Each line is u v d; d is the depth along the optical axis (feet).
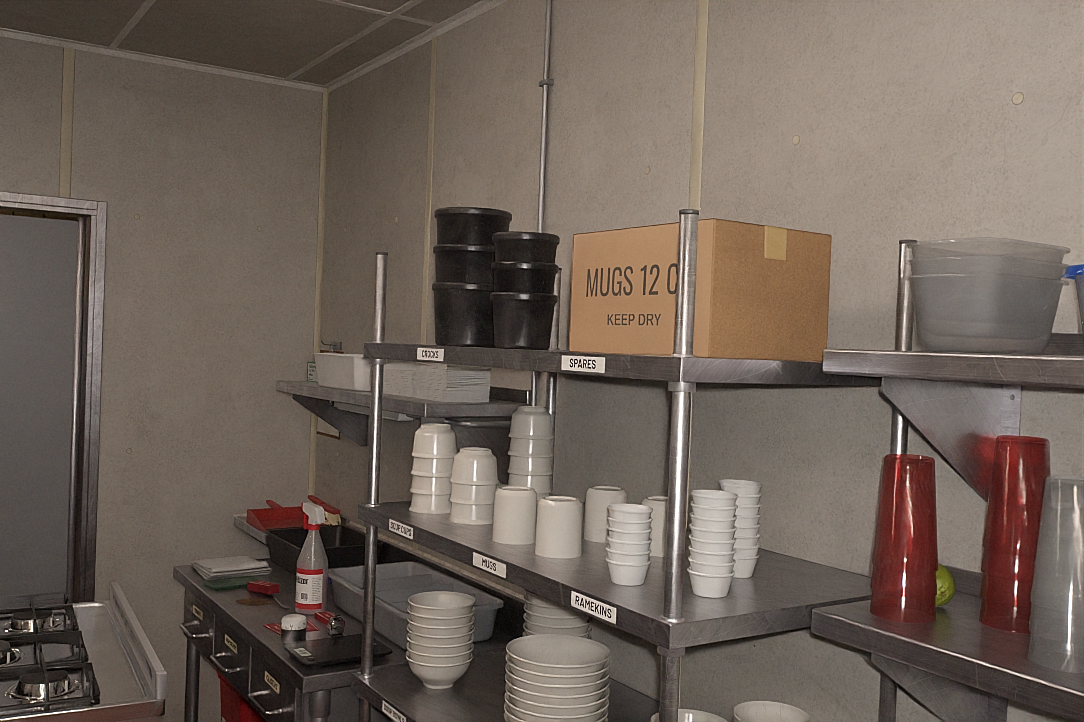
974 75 5.083
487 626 8.335
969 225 5.085
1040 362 3.723
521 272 6.203
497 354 5.624
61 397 11.267
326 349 12.468
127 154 11.437
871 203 5.597
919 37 5.362
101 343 11.318
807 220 5.984
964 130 5.123
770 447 6.188
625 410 7.408
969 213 5.087
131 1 9.652
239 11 9.826
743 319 4.864
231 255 12.099
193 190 11.838
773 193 6.220
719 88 6.651
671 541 4.409
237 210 12.119
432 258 10.100
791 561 5.794
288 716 7.710
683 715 6.169
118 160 11.388
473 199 9.420
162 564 11.788
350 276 11.880
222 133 11.995
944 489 5.167
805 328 5.118
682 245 4.395
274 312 12.402
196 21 10.195
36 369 11.123
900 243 5.211
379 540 10.744
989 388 4.839
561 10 8.254
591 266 5.499
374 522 6.969
